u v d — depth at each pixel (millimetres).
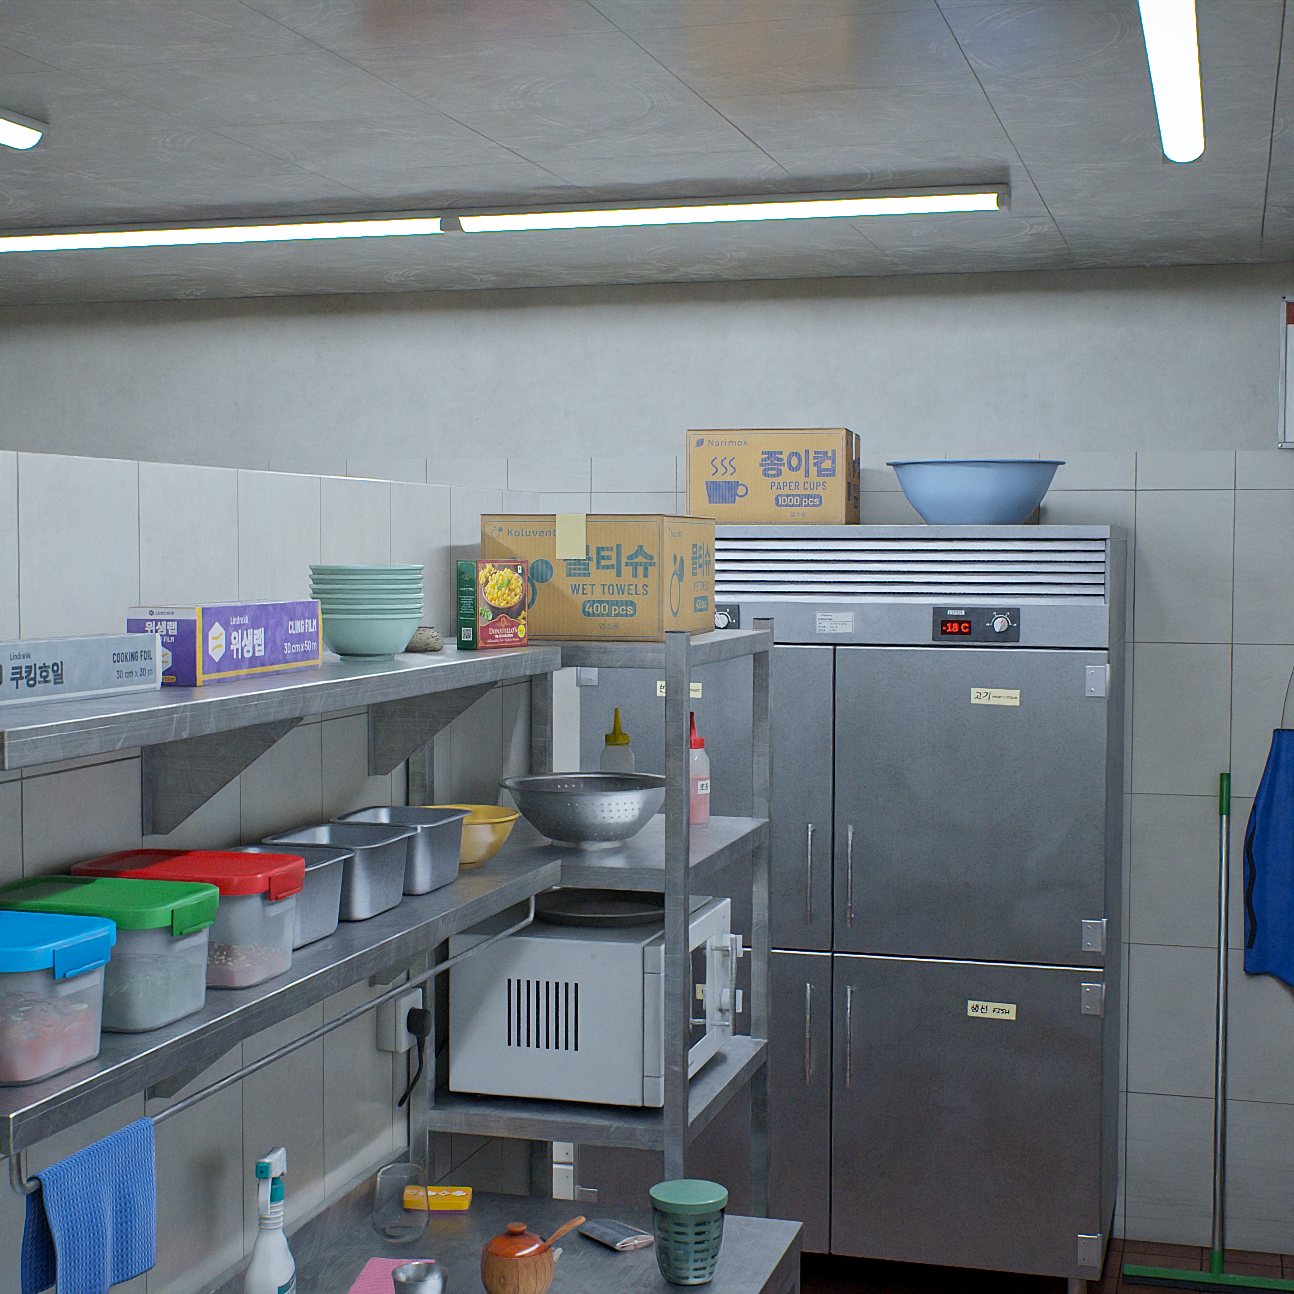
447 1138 3401
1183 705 5335
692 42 2949
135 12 2791
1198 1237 5390
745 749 4853
